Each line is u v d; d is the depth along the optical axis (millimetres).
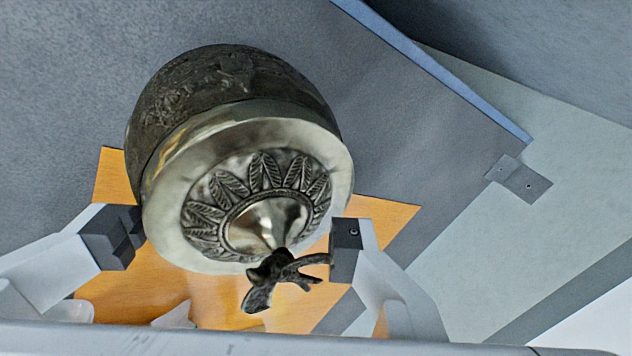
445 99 230
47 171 145
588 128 318
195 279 247
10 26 107
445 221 388
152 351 50
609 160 300
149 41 127
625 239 282
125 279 213
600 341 283
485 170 339
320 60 166
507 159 339
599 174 304
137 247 101
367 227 93
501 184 379
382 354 52
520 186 359
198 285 255
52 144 138
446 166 297
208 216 87
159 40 129
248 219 90
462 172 319
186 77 92
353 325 541
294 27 148
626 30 140
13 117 125
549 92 324
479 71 429
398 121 225
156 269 220
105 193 163
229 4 130
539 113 358
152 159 84
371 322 509
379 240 341
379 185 271
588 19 150
